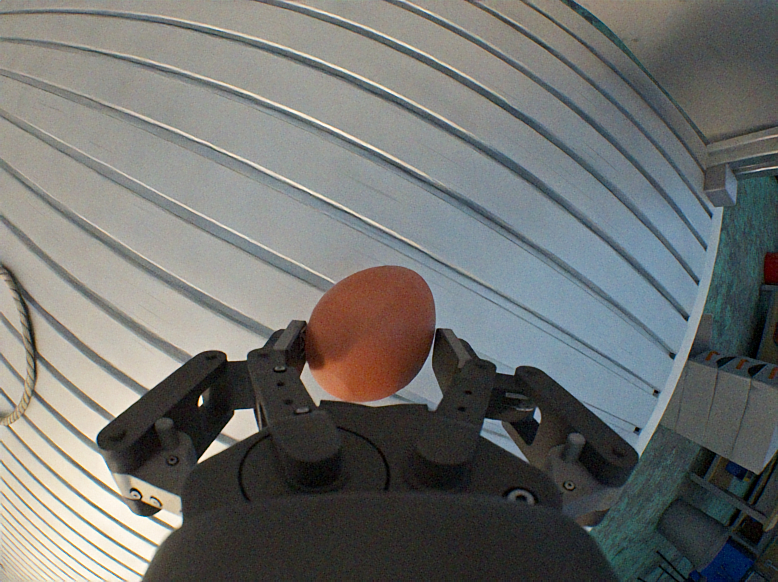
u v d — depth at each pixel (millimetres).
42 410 183
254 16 187
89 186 180
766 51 91
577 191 232
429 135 213
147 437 58
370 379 127
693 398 1052
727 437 806
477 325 229
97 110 175
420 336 137
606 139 244
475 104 216
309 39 195
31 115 157
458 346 131
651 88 239
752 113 165
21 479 177
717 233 271
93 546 197
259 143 199
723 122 213
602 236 248
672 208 251
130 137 183
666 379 267
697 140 254
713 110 211
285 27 192
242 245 215
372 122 208
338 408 83
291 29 192
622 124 235
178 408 72
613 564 1488
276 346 117
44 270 178
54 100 161
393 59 205
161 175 190
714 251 272
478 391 85
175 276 199
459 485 57
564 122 227
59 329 187
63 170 173
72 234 181
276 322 210
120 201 187
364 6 197
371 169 210
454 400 80
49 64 152
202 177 195
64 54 155
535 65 219
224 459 58
